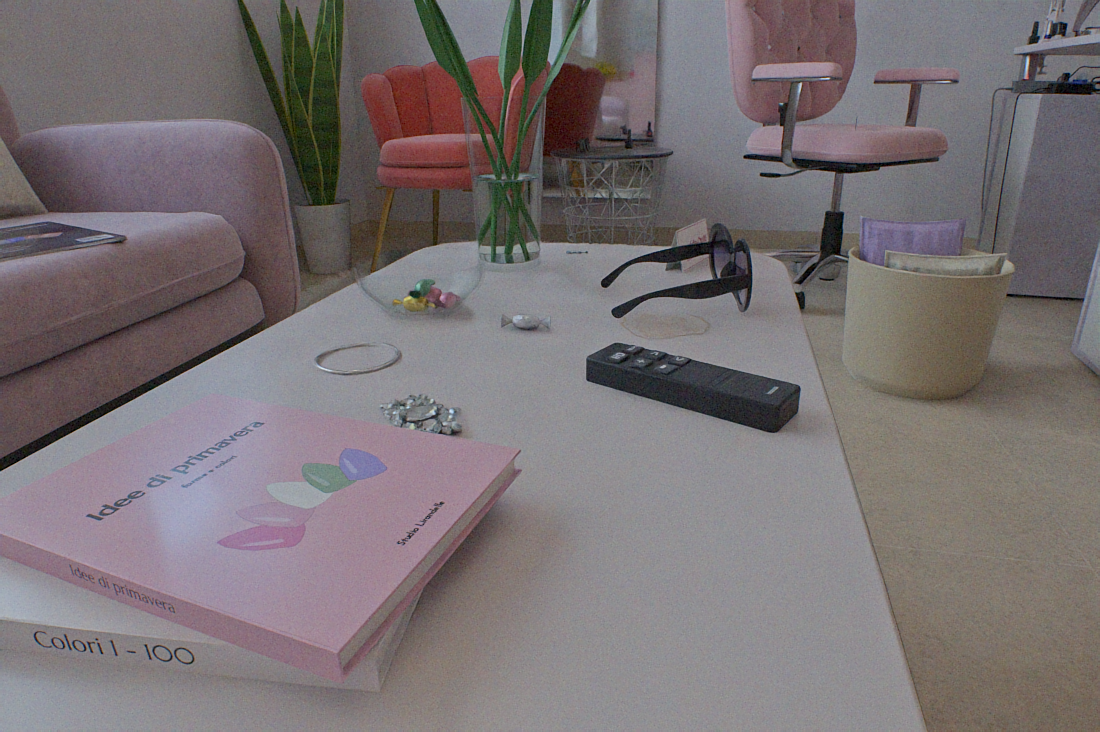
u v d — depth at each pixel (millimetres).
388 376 535
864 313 1480
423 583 280
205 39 2162
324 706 244
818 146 1889
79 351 930
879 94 2596
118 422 465
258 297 1299
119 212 1282
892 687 246
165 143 1262
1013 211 2145
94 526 297
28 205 1253
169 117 2048
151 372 1029
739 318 655
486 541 335
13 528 296
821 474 387
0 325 802
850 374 1608
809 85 2214
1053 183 2035
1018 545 989
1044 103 1966
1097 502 1085
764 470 393
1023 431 1322
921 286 1365
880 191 2721
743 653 264
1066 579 915
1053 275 2126
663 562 318
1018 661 784
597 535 338
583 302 713
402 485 328
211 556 278
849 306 1537
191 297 1131
